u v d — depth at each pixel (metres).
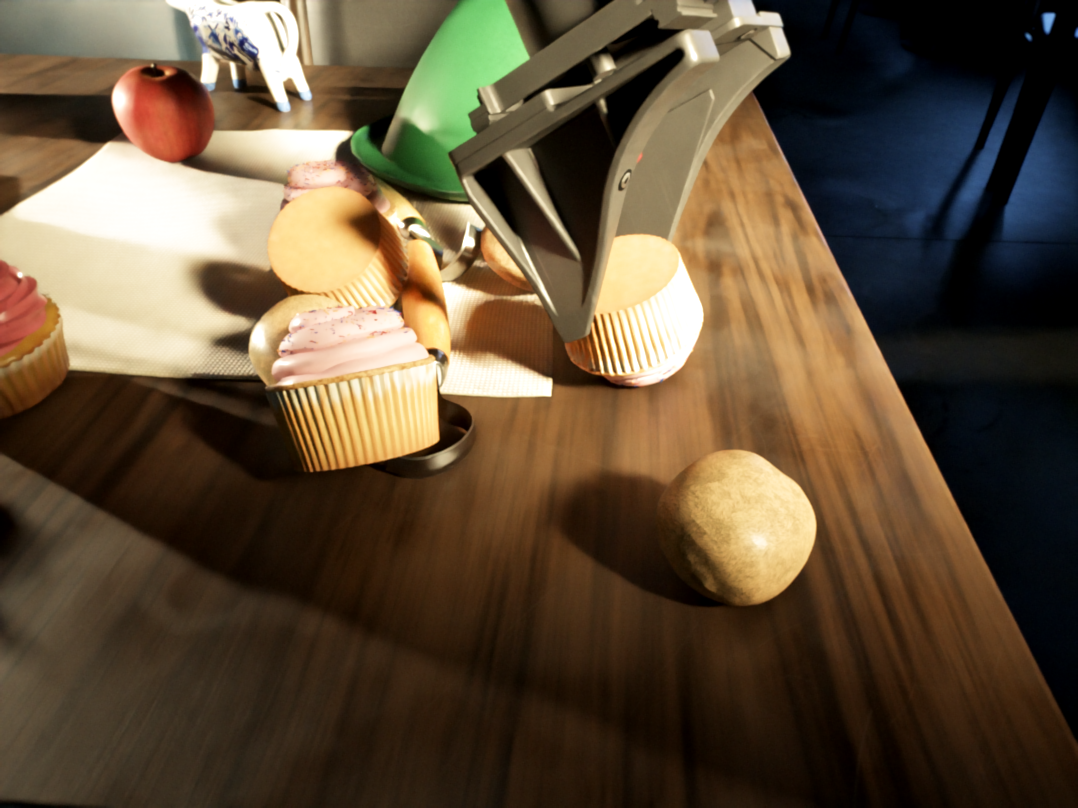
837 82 3.718
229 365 0.370
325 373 0.269
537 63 0.288
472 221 0.508
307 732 0.221
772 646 0.244
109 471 0.310
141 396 0.351
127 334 0.392
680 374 0.366
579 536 0.282
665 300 0.318
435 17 0.905
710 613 0.254
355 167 0.429
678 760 0.214
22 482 0.305
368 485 0.303
